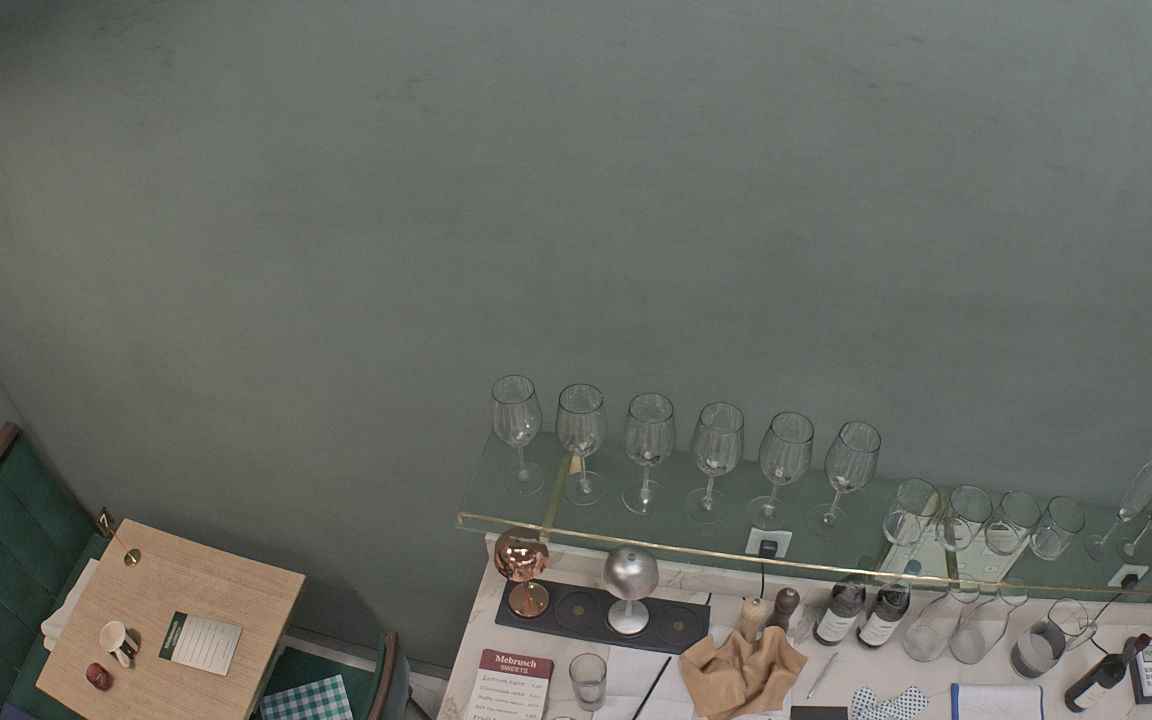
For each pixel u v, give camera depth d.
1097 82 0.671
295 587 1.685
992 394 1.055
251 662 1.513
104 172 1.001
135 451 1.664
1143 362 0.942
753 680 1.341
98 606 1.552
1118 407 1.016
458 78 0.840
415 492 1.504
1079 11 0.615
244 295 1.173
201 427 1.502
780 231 0.931
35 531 1.742
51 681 1.351
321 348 1.237
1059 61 0.670
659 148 0.876
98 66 0.840
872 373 1.073
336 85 0.861
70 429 1.682
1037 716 1.287
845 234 0.915
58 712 1.526
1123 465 1.104
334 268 1.098
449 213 0.994
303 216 1.030
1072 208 0.803
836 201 0.883
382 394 1.297
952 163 0.807
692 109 0.829
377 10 0.776
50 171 1.007
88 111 0.906
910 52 0.718
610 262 1.014
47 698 1.549
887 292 0.966
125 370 1.408
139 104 0.896
